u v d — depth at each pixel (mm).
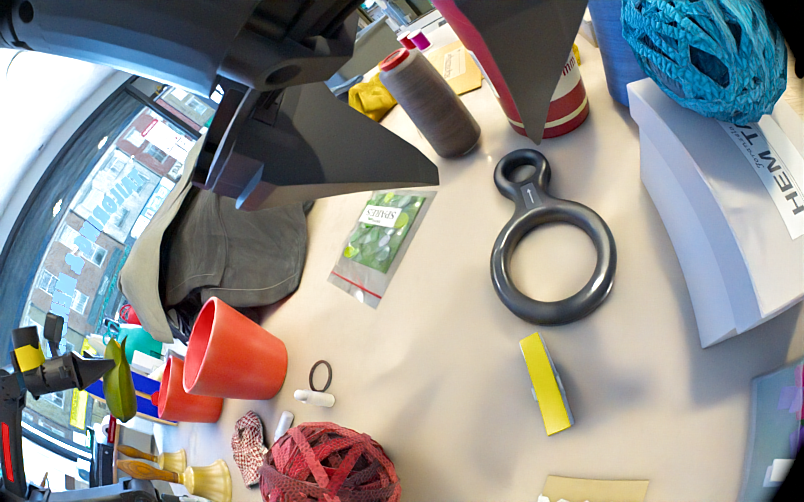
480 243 195
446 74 350
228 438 298
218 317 224
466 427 140
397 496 118
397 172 106
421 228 242
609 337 111
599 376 106
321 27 50
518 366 139
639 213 121
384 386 191
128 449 292
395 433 166
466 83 303
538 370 121
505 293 152
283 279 345
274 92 71
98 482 586
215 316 222
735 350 52
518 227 166
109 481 648
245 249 368
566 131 176
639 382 89
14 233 745
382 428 174
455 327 178
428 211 246
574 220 145
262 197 81
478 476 119
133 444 884
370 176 97
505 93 174
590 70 184
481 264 187
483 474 118
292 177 79
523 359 139
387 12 1787
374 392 194
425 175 117
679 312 86
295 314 313
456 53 369
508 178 201
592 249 137
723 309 50
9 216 689
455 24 139
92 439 766
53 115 895
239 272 354
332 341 250
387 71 190
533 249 165
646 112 78
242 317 260
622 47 102
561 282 143
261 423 264
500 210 195
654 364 87
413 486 137
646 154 103
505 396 135
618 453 79
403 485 141
